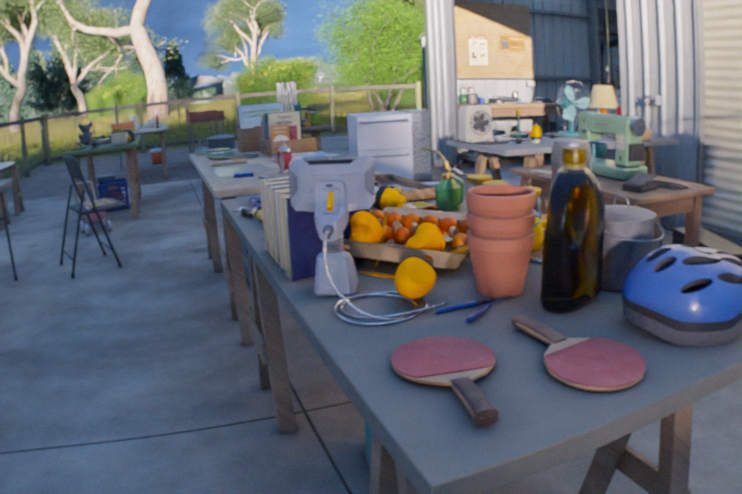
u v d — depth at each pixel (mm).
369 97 19270
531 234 1066
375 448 939
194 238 4806
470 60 8101
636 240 1013
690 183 2390
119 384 2328
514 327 954
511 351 868
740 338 812
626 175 2461
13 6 35124
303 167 1137
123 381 2357
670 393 689
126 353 2638
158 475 1715
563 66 8796
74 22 26137
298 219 1224
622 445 1217
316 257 1259
